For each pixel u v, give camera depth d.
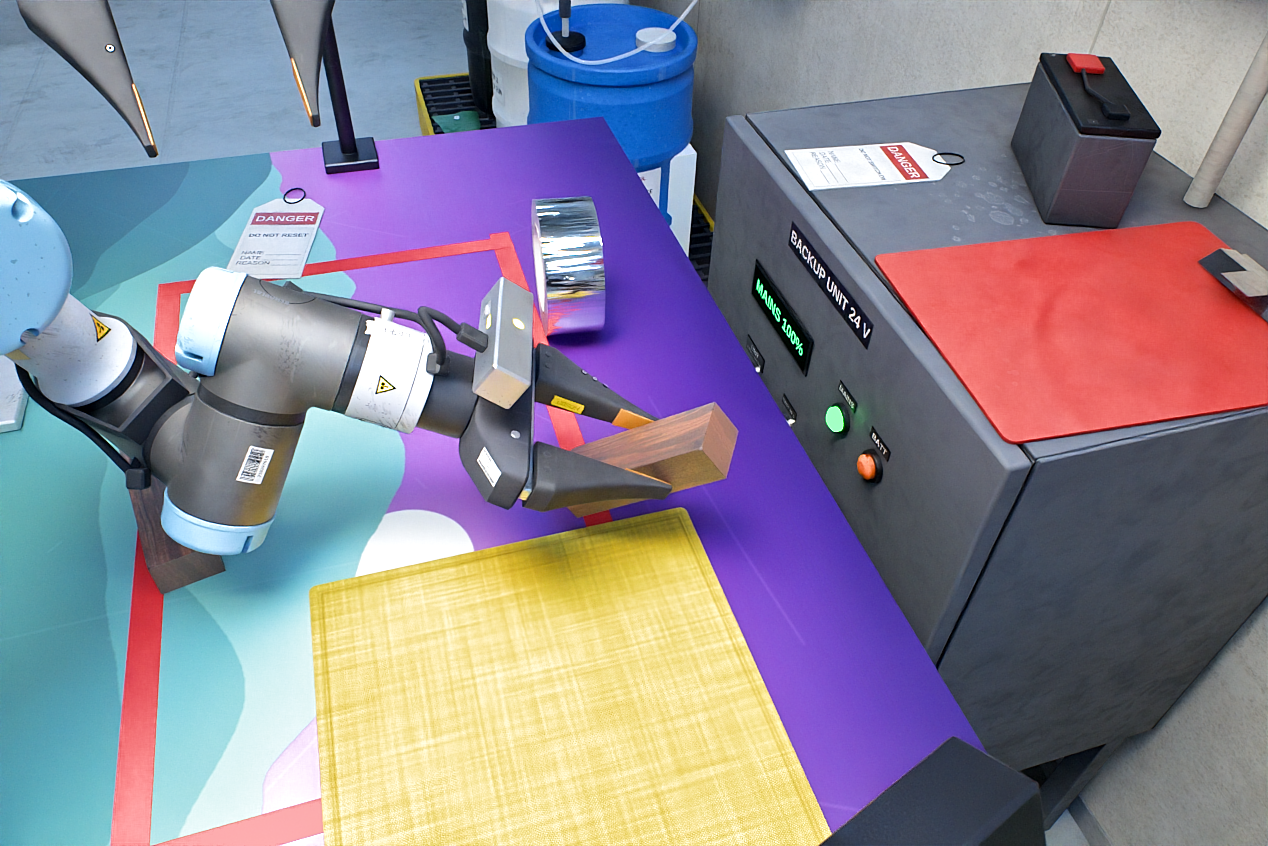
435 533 0.684
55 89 2.842
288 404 0.534
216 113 2.761
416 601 0.635
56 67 2.954
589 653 0.610
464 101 2.556
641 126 1.627
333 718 0.571
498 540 0.681
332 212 0.998
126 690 0.585
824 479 0.880
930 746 0.575
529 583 0.649
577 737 0.567
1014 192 0.859
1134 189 0.788
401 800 0.536
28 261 0.374
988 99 1.003
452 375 0.557
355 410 0.544
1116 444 0.620
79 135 2.637
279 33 3.206
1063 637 0.815
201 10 3.333
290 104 2.819
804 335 0.859
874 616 0.643
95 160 2.538
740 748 0.566
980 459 0.629
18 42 3.083
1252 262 0.770
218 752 0.557
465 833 0.524
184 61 3.017
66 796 0.535
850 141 0.922
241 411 0.522
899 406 0.720
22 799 0.533
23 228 0.367
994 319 0.711
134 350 0.564
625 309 0.889
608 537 0.681
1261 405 0.650
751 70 1.896
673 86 1.620
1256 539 0.794
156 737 0.563
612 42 1.705
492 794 0.540
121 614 0.625
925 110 0.979
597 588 0.648
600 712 0.580
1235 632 0.938
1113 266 0.769
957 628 0.741
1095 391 0.653
